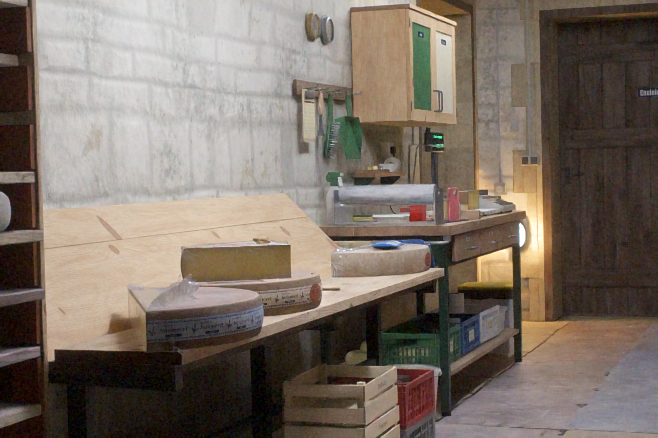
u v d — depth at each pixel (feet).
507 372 23.207
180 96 15.918
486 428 18.312
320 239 18.332
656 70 30.940
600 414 19.145
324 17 20.763
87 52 13.770
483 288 24.896
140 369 10.258
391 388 15.114
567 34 31.593
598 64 31.379
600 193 31.490
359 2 22.629
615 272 31.393
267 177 18.550
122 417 14.463
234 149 17.486
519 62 30.597
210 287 11.952
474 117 30.584
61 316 11.347
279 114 19.004
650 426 18.196
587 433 17.819
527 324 30.100
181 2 15.993
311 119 19.753
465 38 30.478
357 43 22.043
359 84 22.062
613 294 31.489
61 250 12.362
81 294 11.935
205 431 16.455
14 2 10.151
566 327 29.385
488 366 23.951
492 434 17.899
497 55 30.668
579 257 31.720
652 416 18.907
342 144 20.770
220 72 17.062
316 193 20.442
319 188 20.574
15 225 10.396
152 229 14.332
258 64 18.266
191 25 16.238
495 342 22.559
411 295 25.466
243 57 17.771
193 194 16.241
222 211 16.394
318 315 13.053
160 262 13.770
